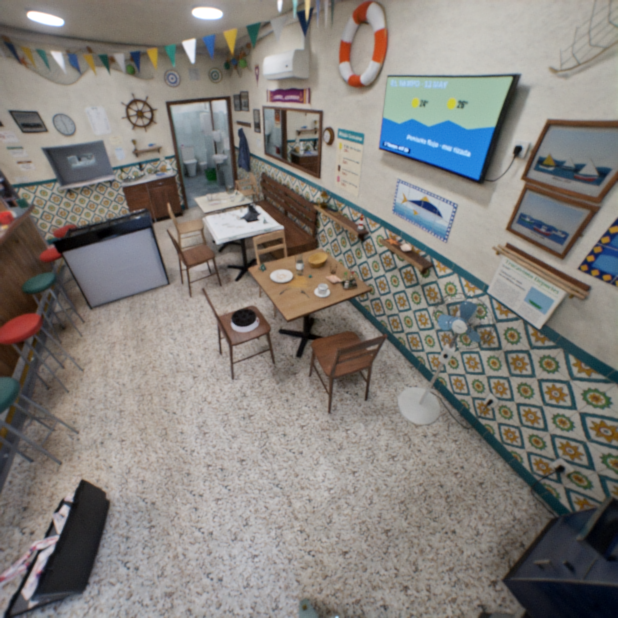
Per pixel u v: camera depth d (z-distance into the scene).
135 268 3.283
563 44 1.050
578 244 1.203
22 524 1.604
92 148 4.379
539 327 1.389
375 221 2.579
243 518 1.713
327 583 1.440
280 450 2.098
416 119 1.689
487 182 1.521
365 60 1.956
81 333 2.984
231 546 1.578
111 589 1.391
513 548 1.542
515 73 1.136
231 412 2.336
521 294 1.437
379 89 1.956
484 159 1.403
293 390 2.517
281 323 3.163
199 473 1.932
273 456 2.060
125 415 2.250
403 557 1.532
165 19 2.664
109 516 1.654
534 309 1.390
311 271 2.599
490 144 1.342
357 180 2.594
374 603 1.369
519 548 1.542
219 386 2.530
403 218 2.250
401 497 1.816
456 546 1.562
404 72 1.714
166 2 2.239
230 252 4.343
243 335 2.391
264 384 2.560
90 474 1.849
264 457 2.052
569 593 1.099
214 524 1.673
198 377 2.597
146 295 3.532
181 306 3.367
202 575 1.452
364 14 1.714
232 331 2.425
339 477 1.941
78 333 2.983
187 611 1.334
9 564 1.473
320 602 1.374
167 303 3.409
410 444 2.121
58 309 3.309
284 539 1.623
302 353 2.843
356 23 1.822
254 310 2.632
